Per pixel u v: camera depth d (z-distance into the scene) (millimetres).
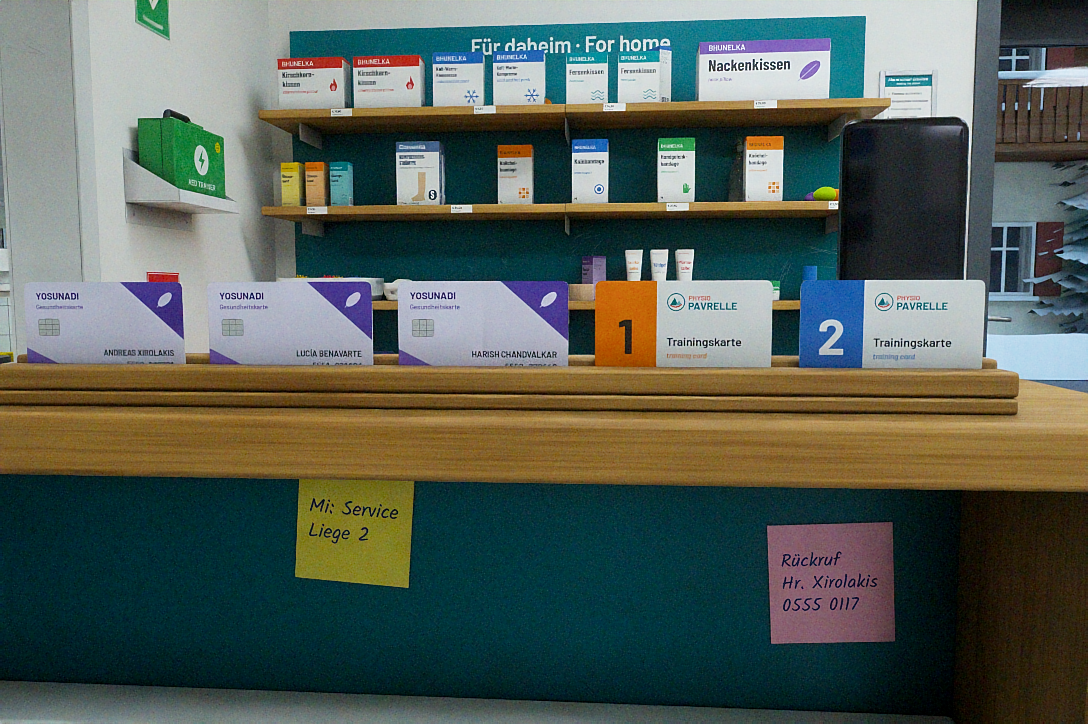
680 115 2389
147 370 408
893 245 516
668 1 2578
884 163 513
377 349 2712
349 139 2661
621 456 368
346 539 532
